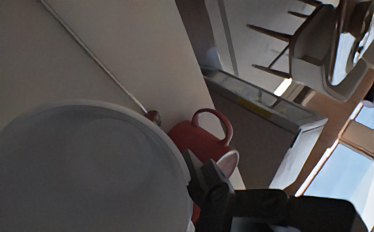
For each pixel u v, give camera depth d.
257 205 0.096
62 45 0.253
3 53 0.219
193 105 0.448
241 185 0.816
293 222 0.084
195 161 0.140
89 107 0.115
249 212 0.096
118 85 0.306
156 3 0.306
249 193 0.103
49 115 0.118
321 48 2.081
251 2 2.006
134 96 0.346
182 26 0.350
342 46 1.517
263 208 0.093
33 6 0.220
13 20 0.213
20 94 0.246
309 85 2.075
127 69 0.319
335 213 0.077
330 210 0.079
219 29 1.887
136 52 0.317
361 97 3.373
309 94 3.625
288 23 2.571
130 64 0.319
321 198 0.084
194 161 0.138
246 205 0.099
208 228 0.095
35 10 0.222
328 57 2.225
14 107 0.247
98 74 0.295
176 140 0.419
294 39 1.877
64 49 0.256
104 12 0.268
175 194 0.137
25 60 0.235
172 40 0.349
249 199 0.101
